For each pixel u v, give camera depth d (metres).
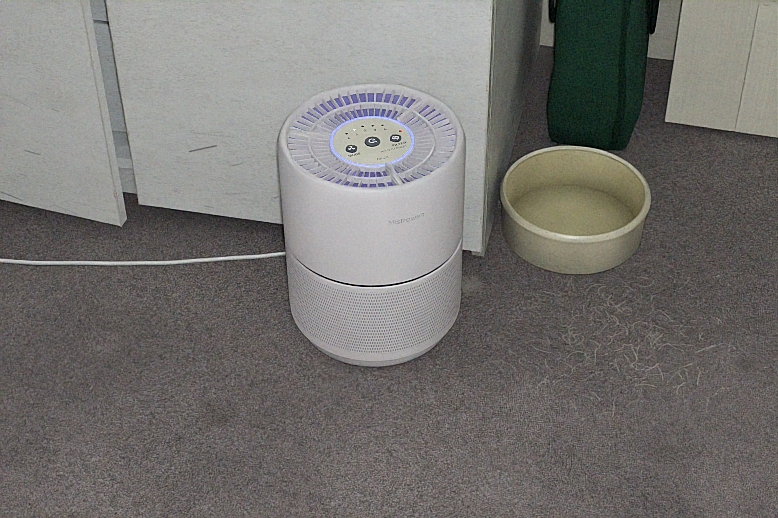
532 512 1.591
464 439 1.675
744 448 1.661
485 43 1.677
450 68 1.712
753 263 1.912
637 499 1.604
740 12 1.992
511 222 1.902
